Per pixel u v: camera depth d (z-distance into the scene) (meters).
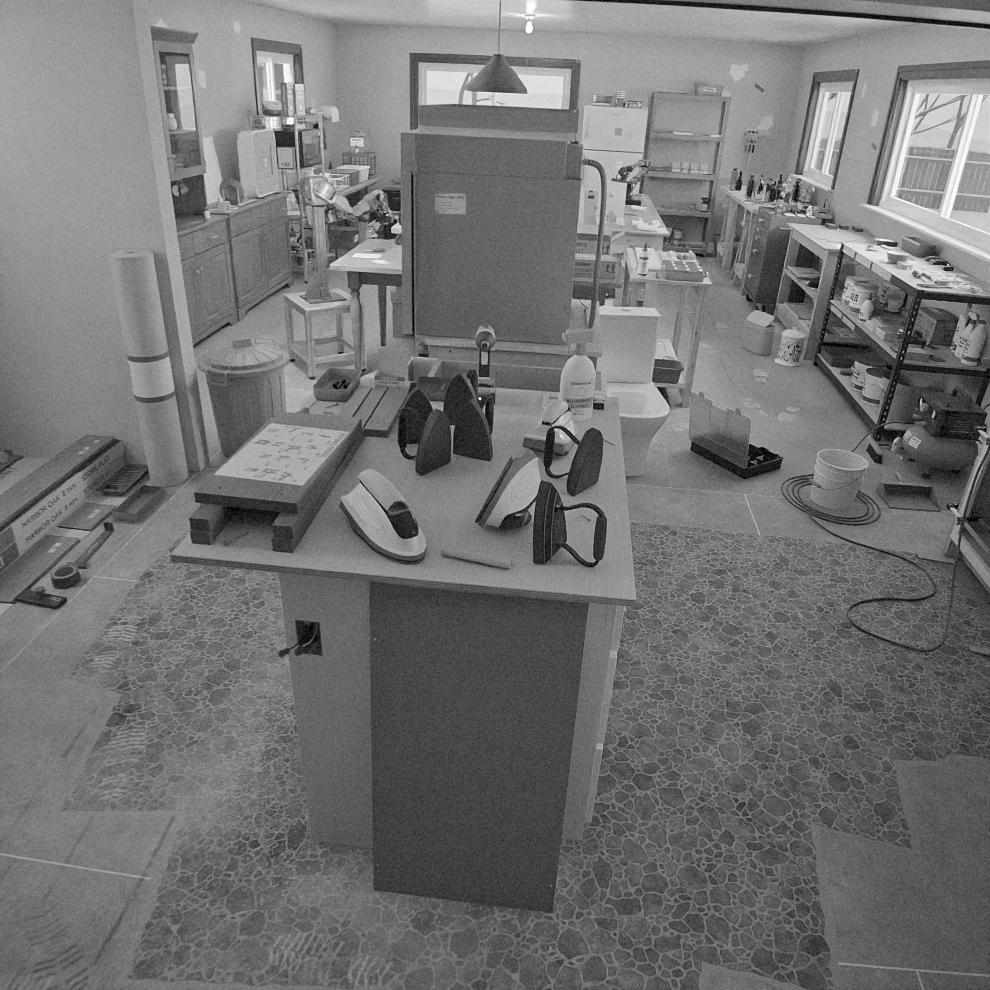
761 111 8.969
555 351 2.818
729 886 1.941
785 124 9.006
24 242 3.360
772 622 2.941
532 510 1.696
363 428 2.112
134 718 2.360
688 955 1.775
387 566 1.550
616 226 5.824
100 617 2.790
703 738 2.396
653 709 2.502
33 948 1.708
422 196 2.650
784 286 6.743
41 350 3.609
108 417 3.747
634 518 3.614
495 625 1.582
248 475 1.685
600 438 1.811
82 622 2.760
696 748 2.358
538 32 8.821
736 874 1.972
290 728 2.359
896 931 1.840
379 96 9.328
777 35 7.468
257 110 7.074
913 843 2.070
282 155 6.903
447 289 2.797
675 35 8.340
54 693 2.436
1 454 3.783
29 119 3.101
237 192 6.058
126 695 2.446
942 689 2.633
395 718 1.692
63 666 2.550
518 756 1.697
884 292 5.384
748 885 1.944
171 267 3.372
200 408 3.782
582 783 1.800
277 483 1.659
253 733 2.333
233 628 2.772
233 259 5.969
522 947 1.780
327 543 1.616
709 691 2.587
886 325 4.908
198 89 5.960
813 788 2.232
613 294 6.807
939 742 2.409
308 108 7.122
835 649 2.810
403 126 9.467
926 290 4.131
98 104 3.048
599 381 2.639
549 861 1.801
